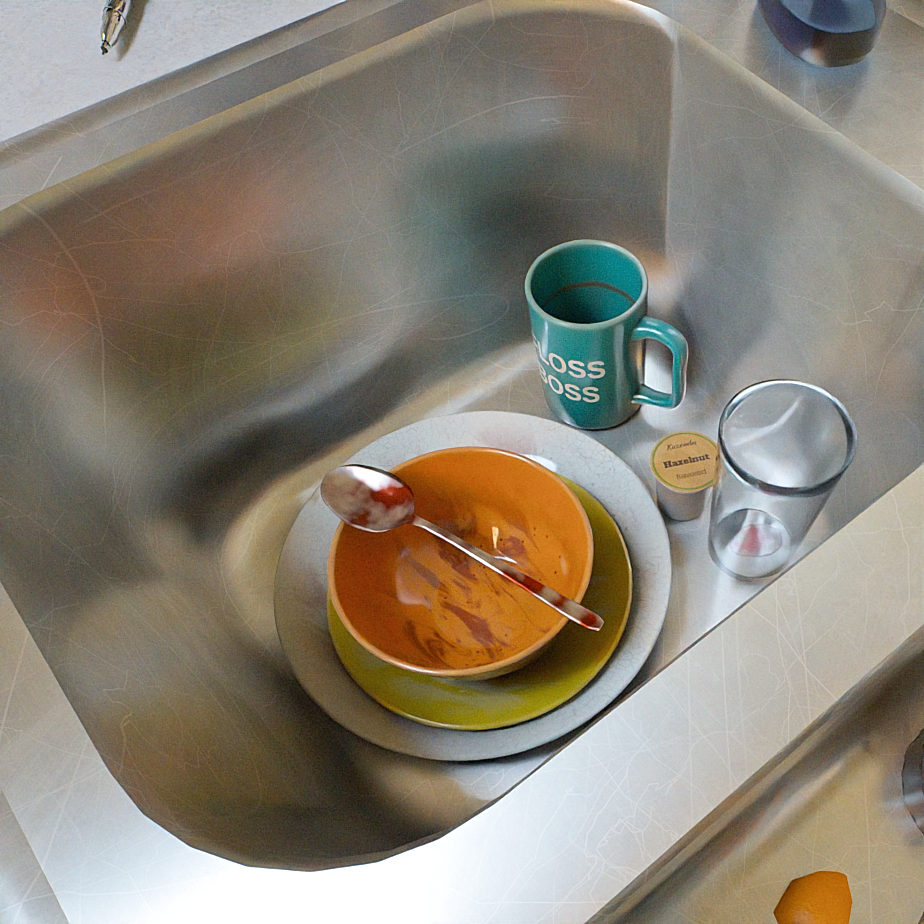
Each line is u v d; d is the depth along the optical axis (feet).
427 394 1.573
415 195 1.244
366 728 1.244
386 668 1.289
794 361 1.327
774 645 0.683
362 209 1.200
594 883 0.597
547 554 1.338
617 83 1.200
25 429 0.976
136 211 0.991
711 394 1.578
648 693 0.662
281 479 1.478
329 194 1.146
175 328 1.140
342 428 1.502
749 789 0.652
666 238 1.398
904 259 1.013
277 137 1.039
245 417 1.342
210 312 1.158
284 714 1.202
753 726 0.651
